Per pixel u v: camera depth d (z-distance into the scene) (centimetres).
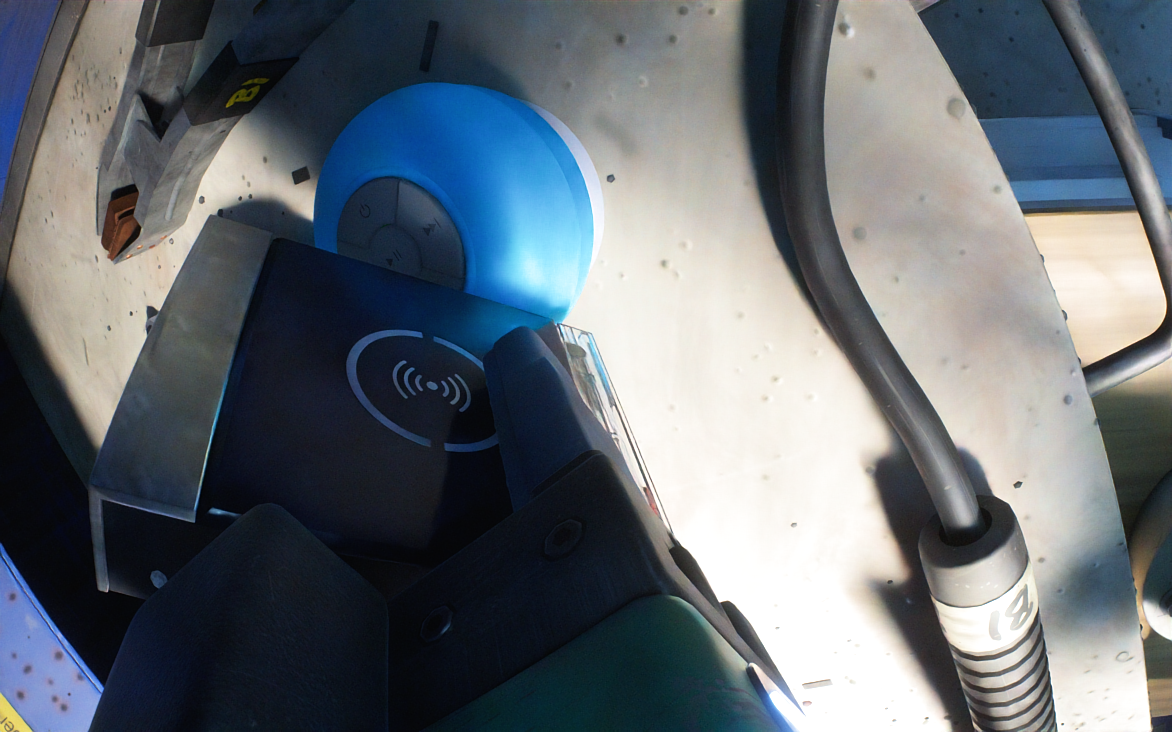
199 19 22.5
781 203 18.4
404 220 16.5
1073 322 31.7
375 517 9.2
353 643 5.1
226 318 10.7
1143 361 16.0
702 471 23.3
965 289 17.3
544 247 16.5
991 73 83.1
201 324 10.3
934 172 16.3
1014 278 16.6
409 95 16.3
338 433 10.1
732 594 25.3
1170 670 36.7
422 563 9.2
